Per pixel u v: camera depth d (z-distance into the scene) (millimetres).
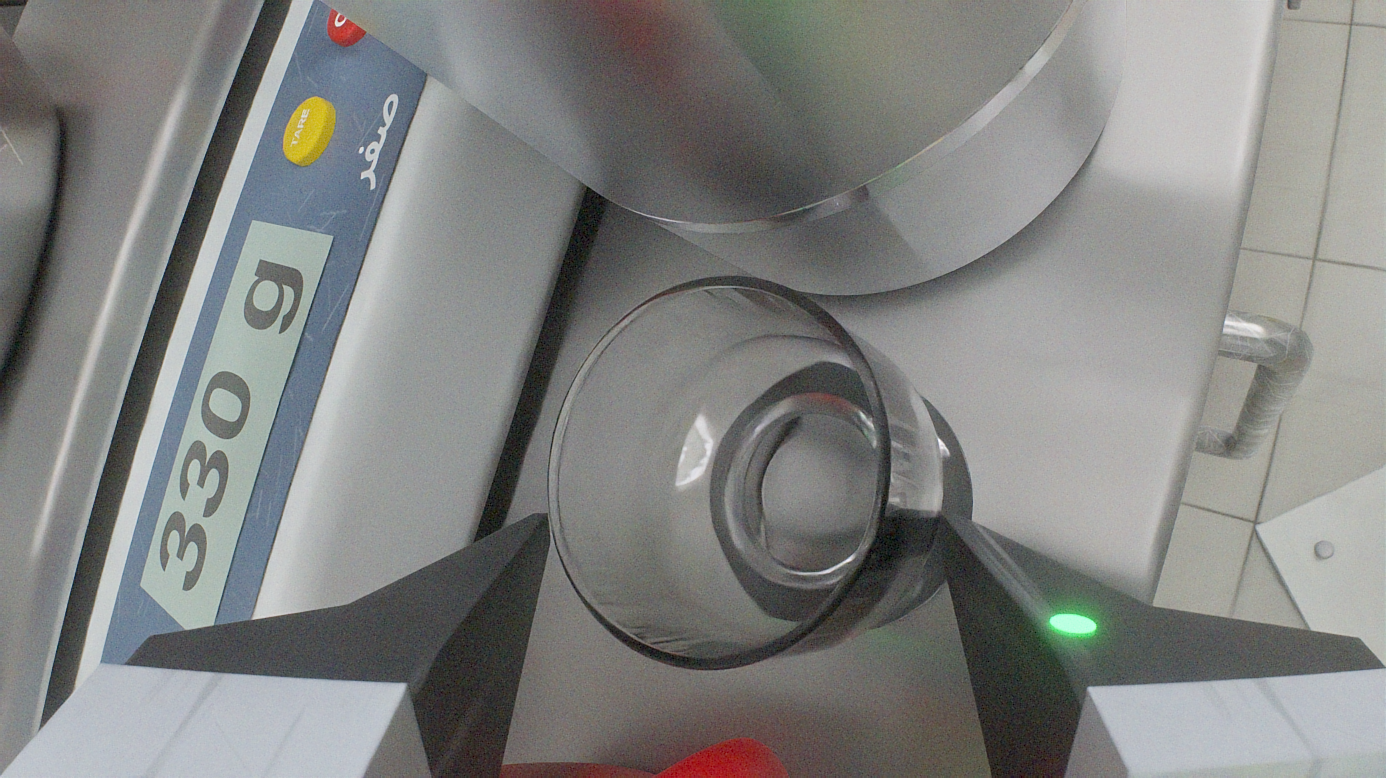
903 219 143
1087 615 98
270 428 183
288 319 188
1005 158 138
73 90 254
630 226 234
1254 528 832
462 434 206
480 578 114
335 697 81
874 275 168
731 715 187
